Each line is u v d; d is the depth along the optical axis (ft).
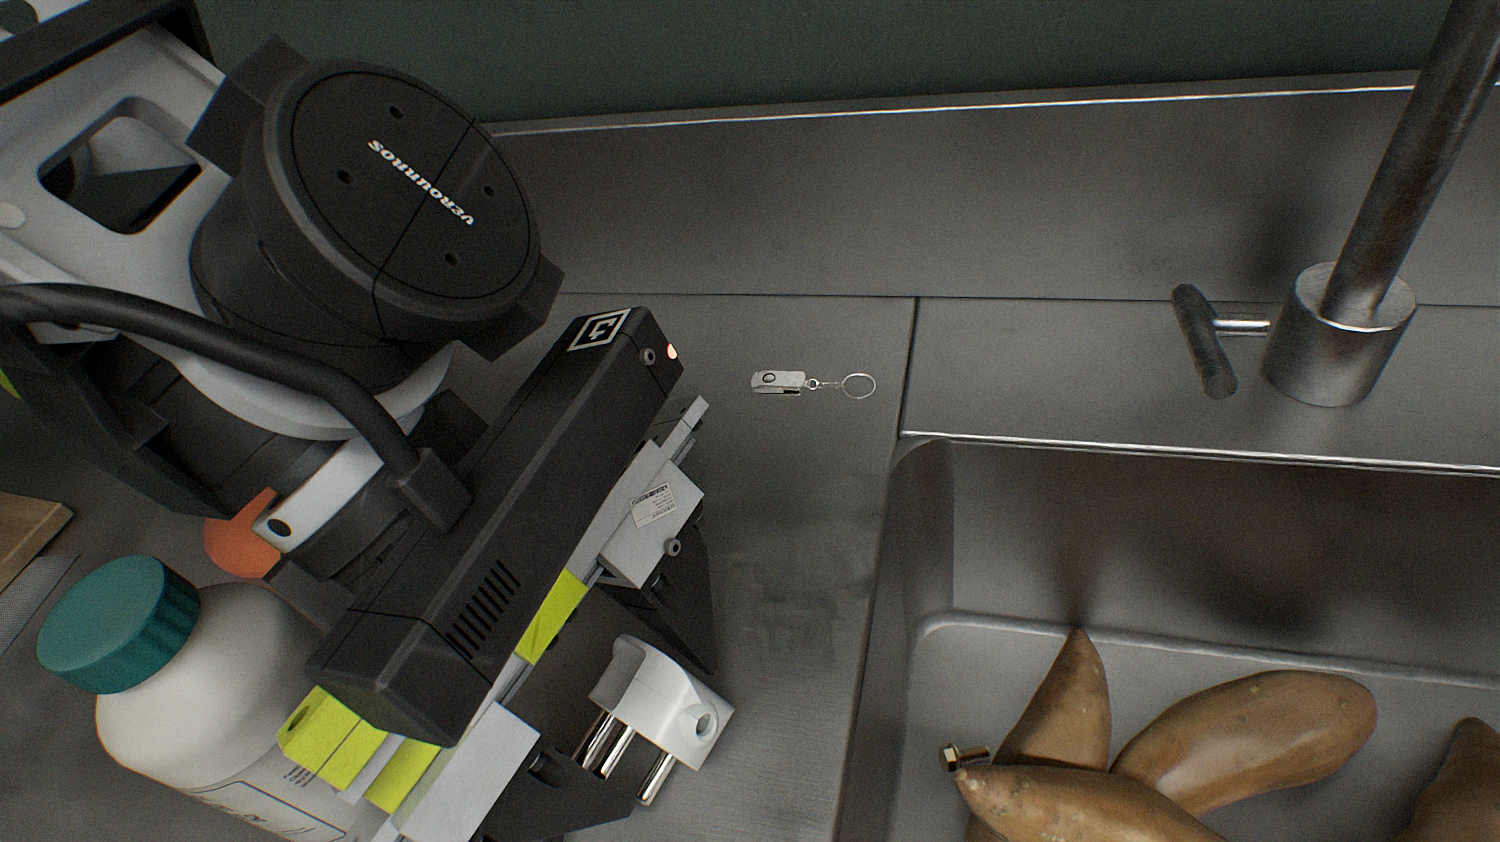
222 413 0.655
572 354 0.743
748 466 1.359
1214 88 1.155
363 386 0.607
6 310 0.460
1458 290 1.279
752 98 1.394
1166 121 1.187
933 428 1.338
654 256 1.638
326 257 0.474
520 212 0.613
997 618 1.729
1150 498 1.317
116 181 1.848
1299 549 1.326
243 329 0.547
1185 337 1.102
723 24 1.305
